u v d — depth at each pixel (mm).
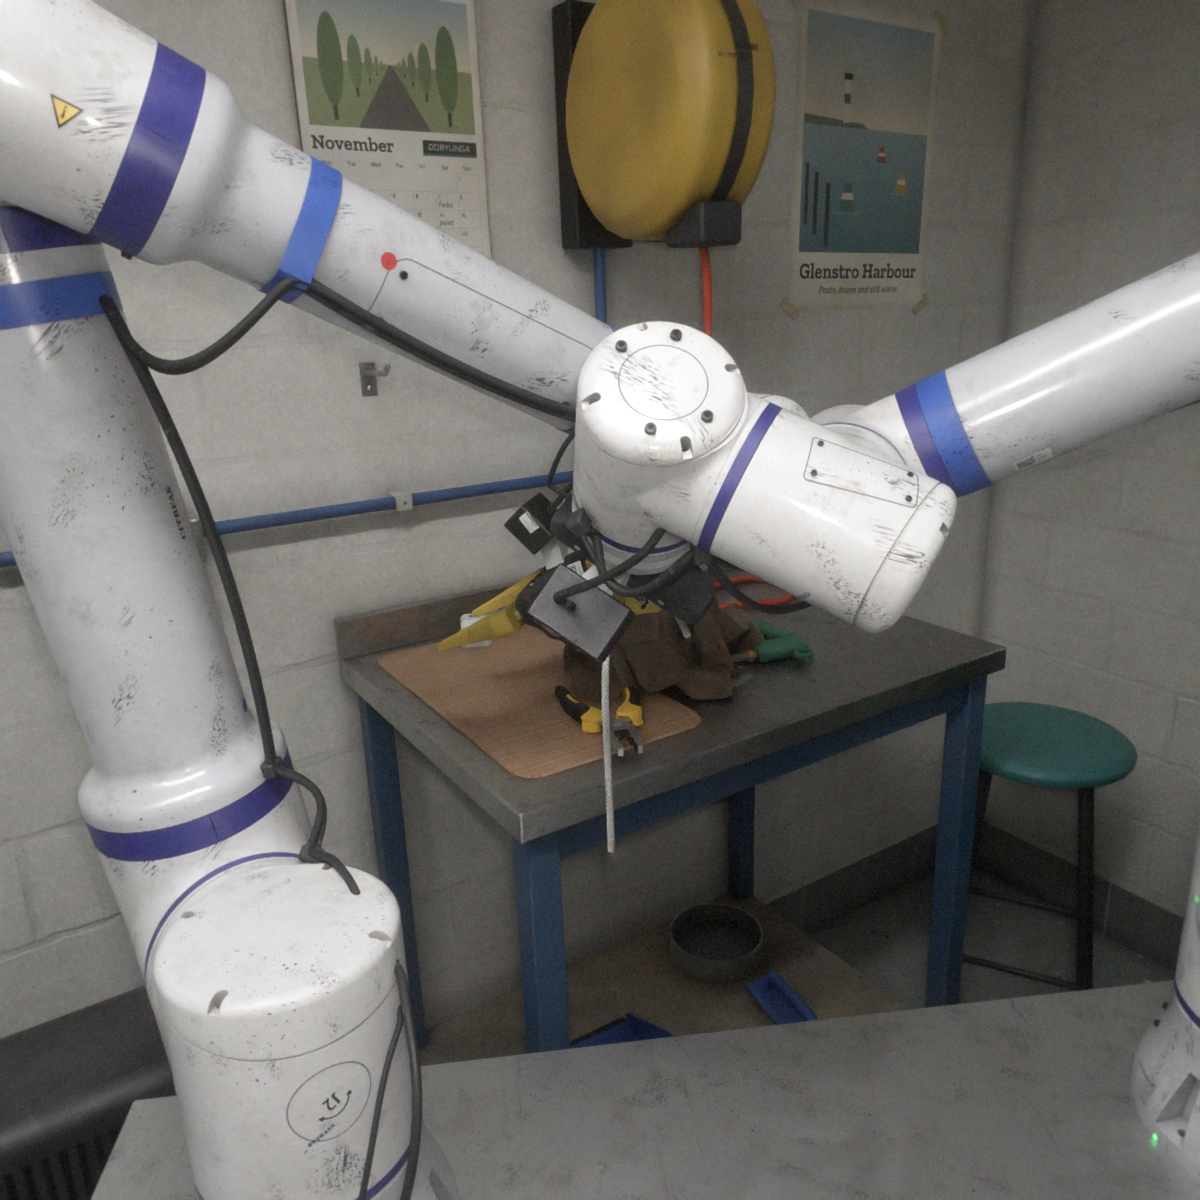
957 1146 796
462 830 1601
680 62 1123
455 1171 789
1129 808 2036
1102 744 1672
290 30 1182
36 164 489
